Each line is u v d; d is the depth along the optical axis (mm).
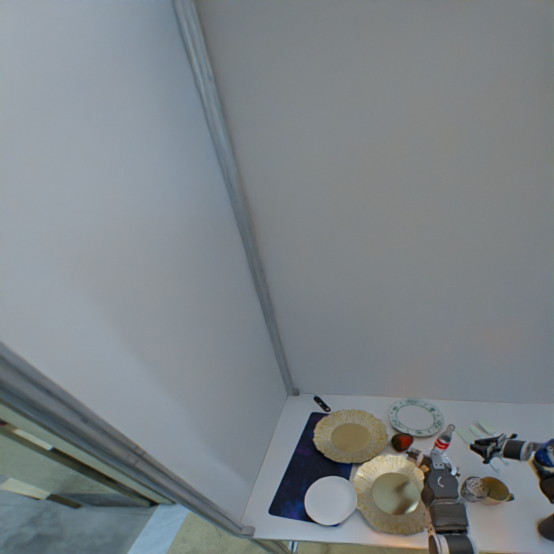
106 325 297
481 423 946
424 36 392
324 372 974
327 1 373
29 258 226
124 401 324
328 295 730
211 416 518
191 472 464
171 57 371
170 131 376
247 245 618
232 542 1392
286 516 687
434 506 441
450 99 439
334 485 733
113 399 310
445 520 427
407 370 945
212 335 508
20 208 218
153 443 374
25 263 223
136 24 315
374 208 565
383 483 763
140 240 335
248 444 703
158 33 347
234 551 1359
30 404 225
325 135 480
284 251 643
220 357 541
